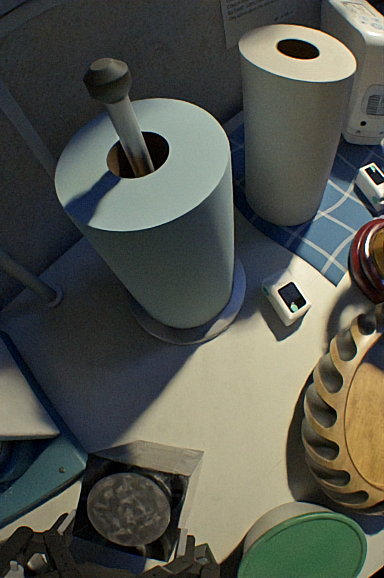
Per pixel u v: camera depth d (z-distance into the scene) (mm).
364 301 350
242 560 203
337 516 197
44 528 323
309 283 379
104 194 204
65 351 421
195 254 227
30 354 431
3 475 303
